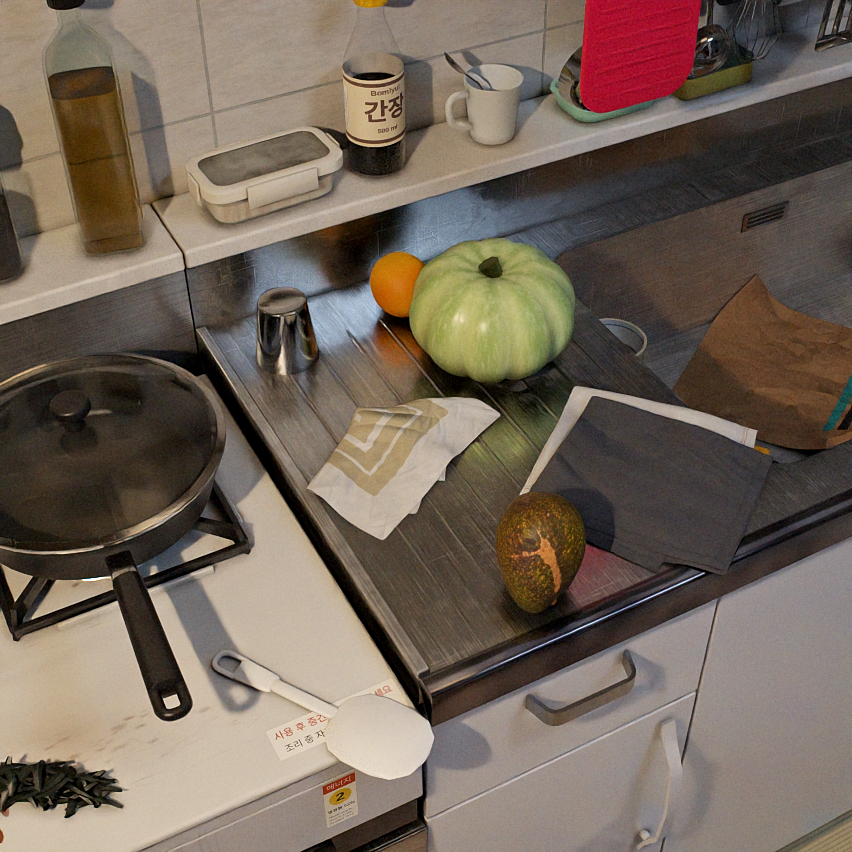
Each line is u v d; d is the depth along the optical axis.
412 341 1.325
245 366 1.298
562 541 1.020
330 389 1.270
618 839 1.366
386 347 1.318
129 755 0.983
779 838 1.609
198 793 0.958
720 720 1.306
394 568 1.095
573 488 1.143
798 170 1.568
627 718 1.203
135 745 0.990
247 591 1.105
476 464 1.189
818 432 1.481
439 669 1.014
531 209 1.461
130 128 1.275
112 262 1.252
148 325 1.305
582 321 1.347
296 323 1.257
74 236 1.287
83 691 1.028
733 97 1.494
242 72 1.296
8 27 1.155
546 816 1.248
